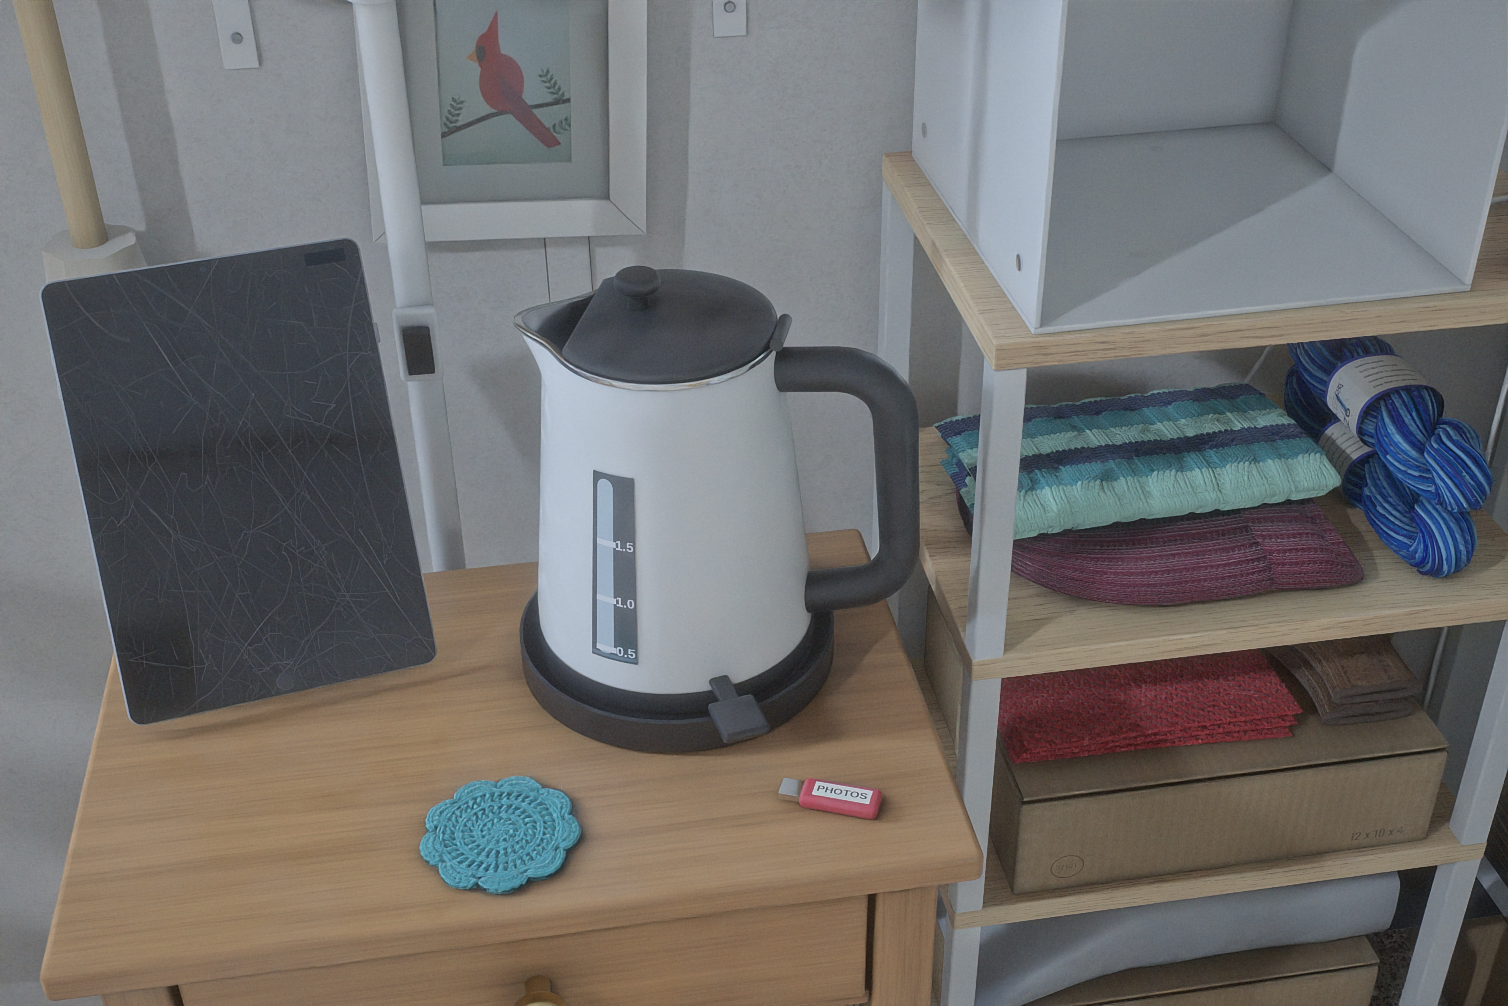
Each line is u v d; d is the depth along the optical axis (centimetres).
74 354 93.7
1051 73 88.6
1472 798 122.3
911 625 143.7
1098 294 99.3
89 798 92.3
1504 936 147.1
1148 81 117.4
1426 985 132.5
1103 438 117.4
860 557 109.8
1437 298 99.3
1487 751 119.8
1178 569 111.5
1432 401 115.0
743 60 115.4
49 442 122.1
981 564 103.7
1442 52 99.4
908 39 116.4
